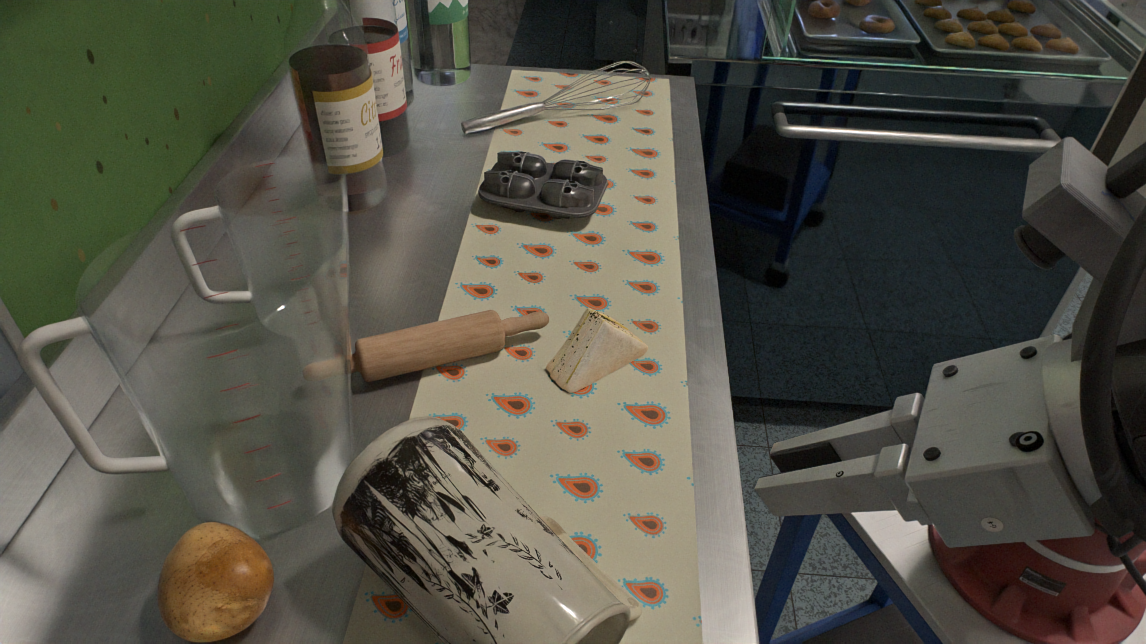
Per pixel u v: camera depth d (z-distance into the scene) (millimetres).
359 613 573
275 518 633
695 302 856
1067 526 270
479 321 755
